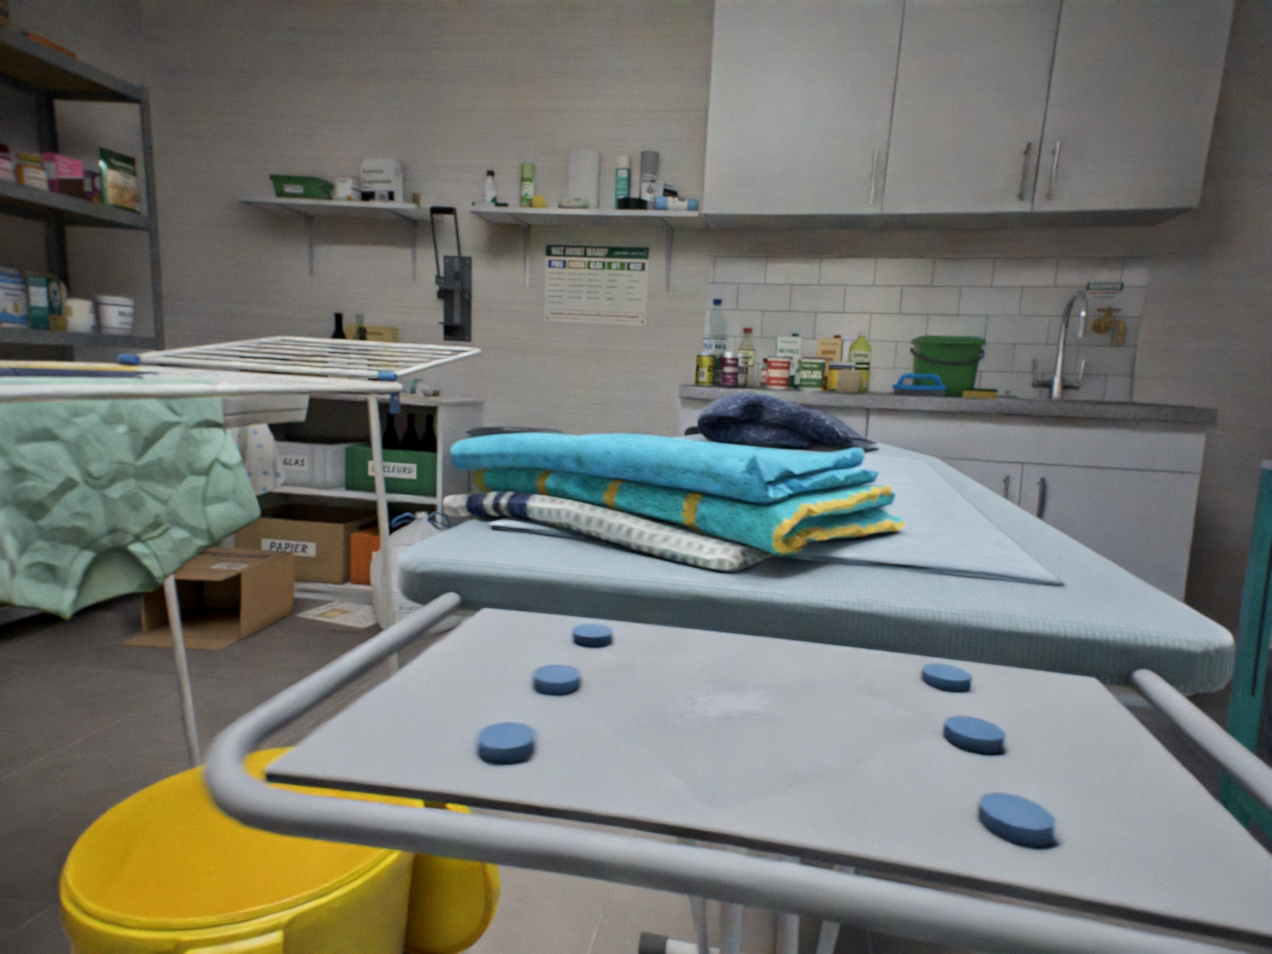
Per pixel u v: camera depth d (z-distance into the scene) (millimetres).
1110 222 2847
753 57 2786
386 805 210
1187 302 2910
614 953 1387
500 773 232
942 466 955
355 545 3212
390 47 3313
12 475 853
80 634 2786
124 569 998
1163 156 2609
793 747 257
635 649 336
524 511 472
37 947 1390
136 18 3459
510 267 3328
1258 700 1682
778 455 511
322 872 1257
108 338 2883
